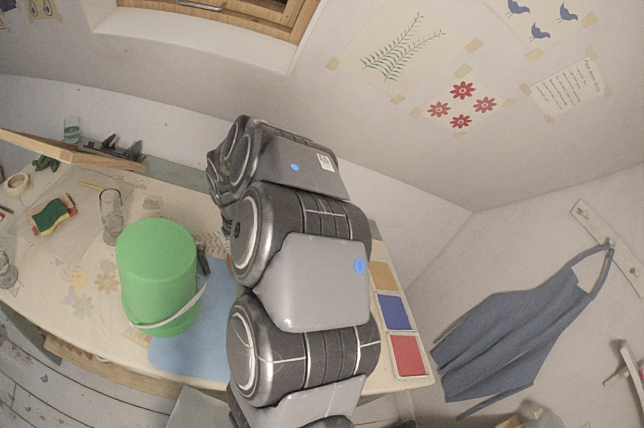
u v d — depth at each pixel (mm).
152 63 576
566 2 200
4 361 339
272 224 99
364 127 785
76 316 331
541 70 378
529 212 952
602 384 348
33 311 262
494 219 1145
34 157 739
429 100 602
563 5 210
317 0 488
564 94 400
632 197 458
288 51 628
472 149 756
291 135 156
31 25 266
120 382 642
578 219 688
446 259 1395
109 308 395
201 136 887
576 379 467
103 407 609
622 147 424
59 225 445
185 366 392
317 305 98
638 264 383
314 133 871
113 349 336
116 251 321
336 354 96
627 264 432
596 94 339
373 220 1198
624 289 424
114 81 644
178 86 686
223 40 559
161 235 392
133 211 629
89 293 388
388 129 769
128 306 371
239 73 620
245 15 565
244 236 106
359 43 476
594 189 640
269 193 106
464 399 864
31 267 318
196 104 780
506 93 488
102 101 712
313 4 501
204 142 903
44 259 358
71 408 487
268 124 162
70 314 325
